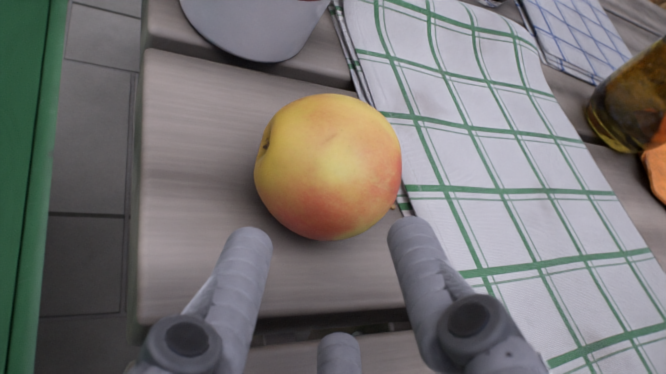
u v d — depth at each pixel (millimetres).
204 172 190
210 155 196
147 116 191
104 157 942
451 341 80
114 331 786
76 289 790
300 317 183
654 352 265
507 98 349
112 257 847
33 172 311
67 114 952
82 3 1126
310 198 157
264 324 182
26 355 255
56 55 365
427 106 285
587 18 575
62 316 763
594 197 333
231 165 198
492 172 285
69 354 738
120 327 793
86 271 813
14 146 346
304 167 155
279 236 191
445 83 315
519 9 482
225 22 216
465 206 250
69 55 1030
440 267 103
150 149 184
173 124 195
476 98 326
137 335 160
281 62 254
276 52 236
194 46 231
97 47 1079
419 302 95
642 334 269
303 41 246
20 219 295
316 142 155
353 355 137
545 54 440
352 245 208
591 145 392
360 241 211
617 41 588
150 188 175
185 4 225
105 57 1075
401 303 205
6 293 277
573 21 539
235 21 215
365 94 271
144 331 156
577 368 226
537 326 228
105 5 1158
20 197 306
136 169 192
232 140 206
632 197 378
